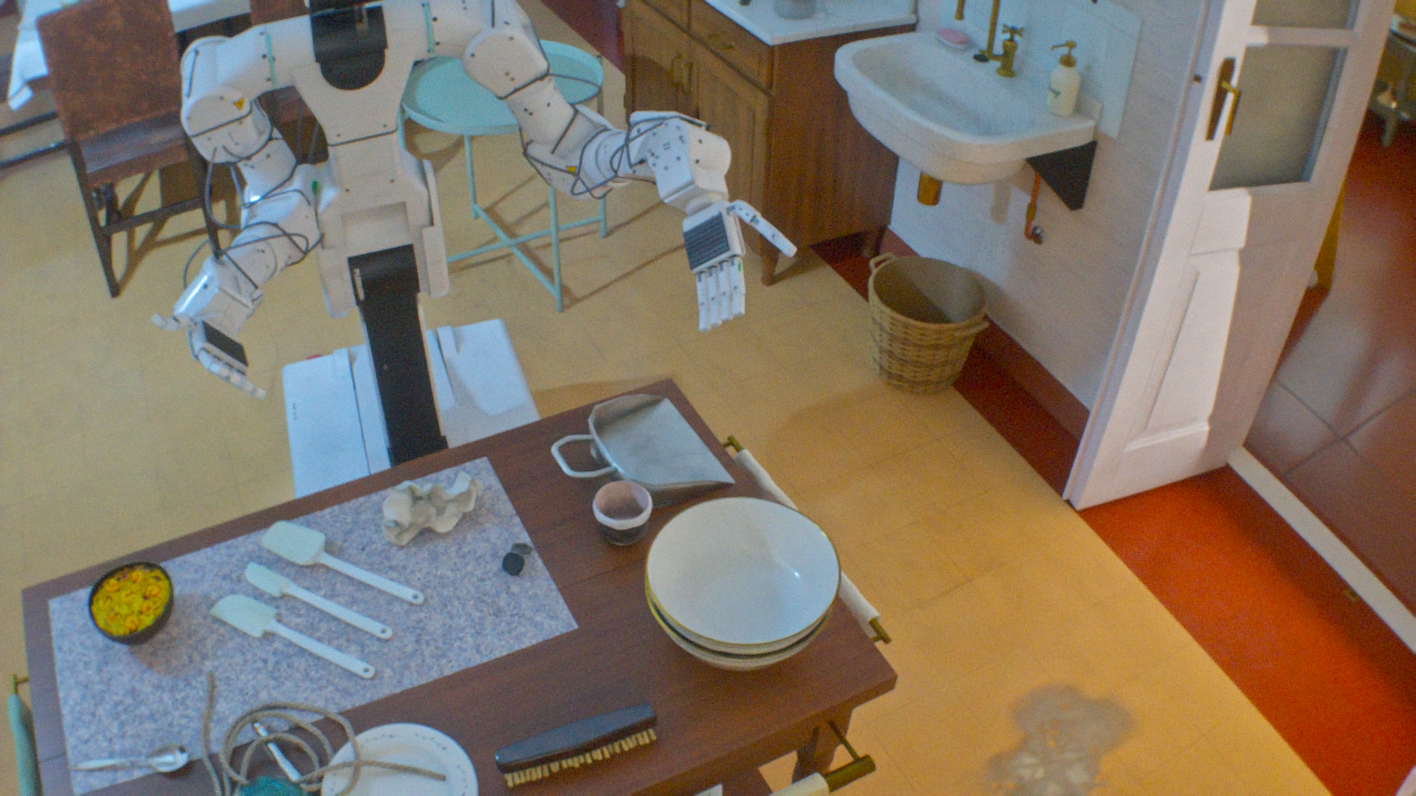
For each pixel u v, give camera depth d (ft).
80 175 9.419
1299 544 8.119
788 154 9.561
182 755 3.864
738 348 9.818
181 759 3.852
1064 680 7.212
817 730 4.538
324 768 3.798
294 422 7.172
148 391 9.232
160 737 3.931
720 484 5.064
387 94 5.232
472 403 7.353
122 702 4.035
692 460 5.212
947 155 7.400
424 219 5.884
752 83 9.298
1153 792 6.503
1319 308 10.640
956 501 8.483
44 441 8.697
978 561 8.027
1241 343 7.707
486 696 4.207
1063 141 7.557
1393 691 6.963
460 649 4.367
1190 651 7.361
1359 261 11.426
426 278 6.125
